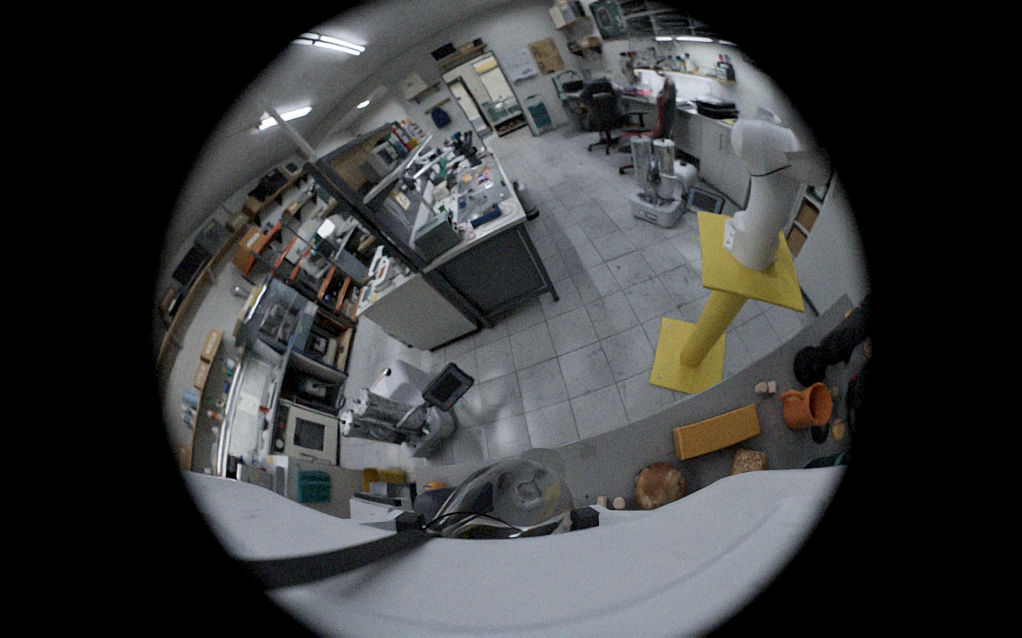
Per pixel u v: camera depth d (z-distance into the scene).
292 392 2.085
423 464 1.536
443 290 1.517
